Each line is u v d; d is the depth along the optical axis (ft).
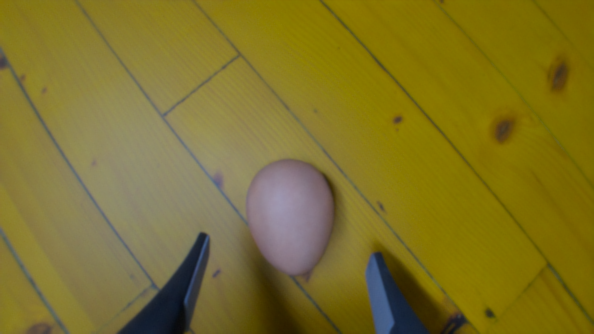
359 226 0.658
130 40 0.693
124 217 0.643
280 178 0.533
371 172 0.673
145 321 0.334
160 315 0.345
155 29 0.698
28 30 0.689
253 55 0.698
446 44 0.718
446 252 0.657
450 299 0.645
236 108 0.681
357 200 0.665
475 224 0.667
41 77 0.675
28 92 0.669
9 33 0.686
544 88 0.715
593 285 0.658
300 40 0.706
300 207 0.521
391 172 0.675
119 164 0.656
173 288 0.382
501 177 0.682
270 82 0.691
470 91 0.705
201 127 0.673
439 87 0.704
